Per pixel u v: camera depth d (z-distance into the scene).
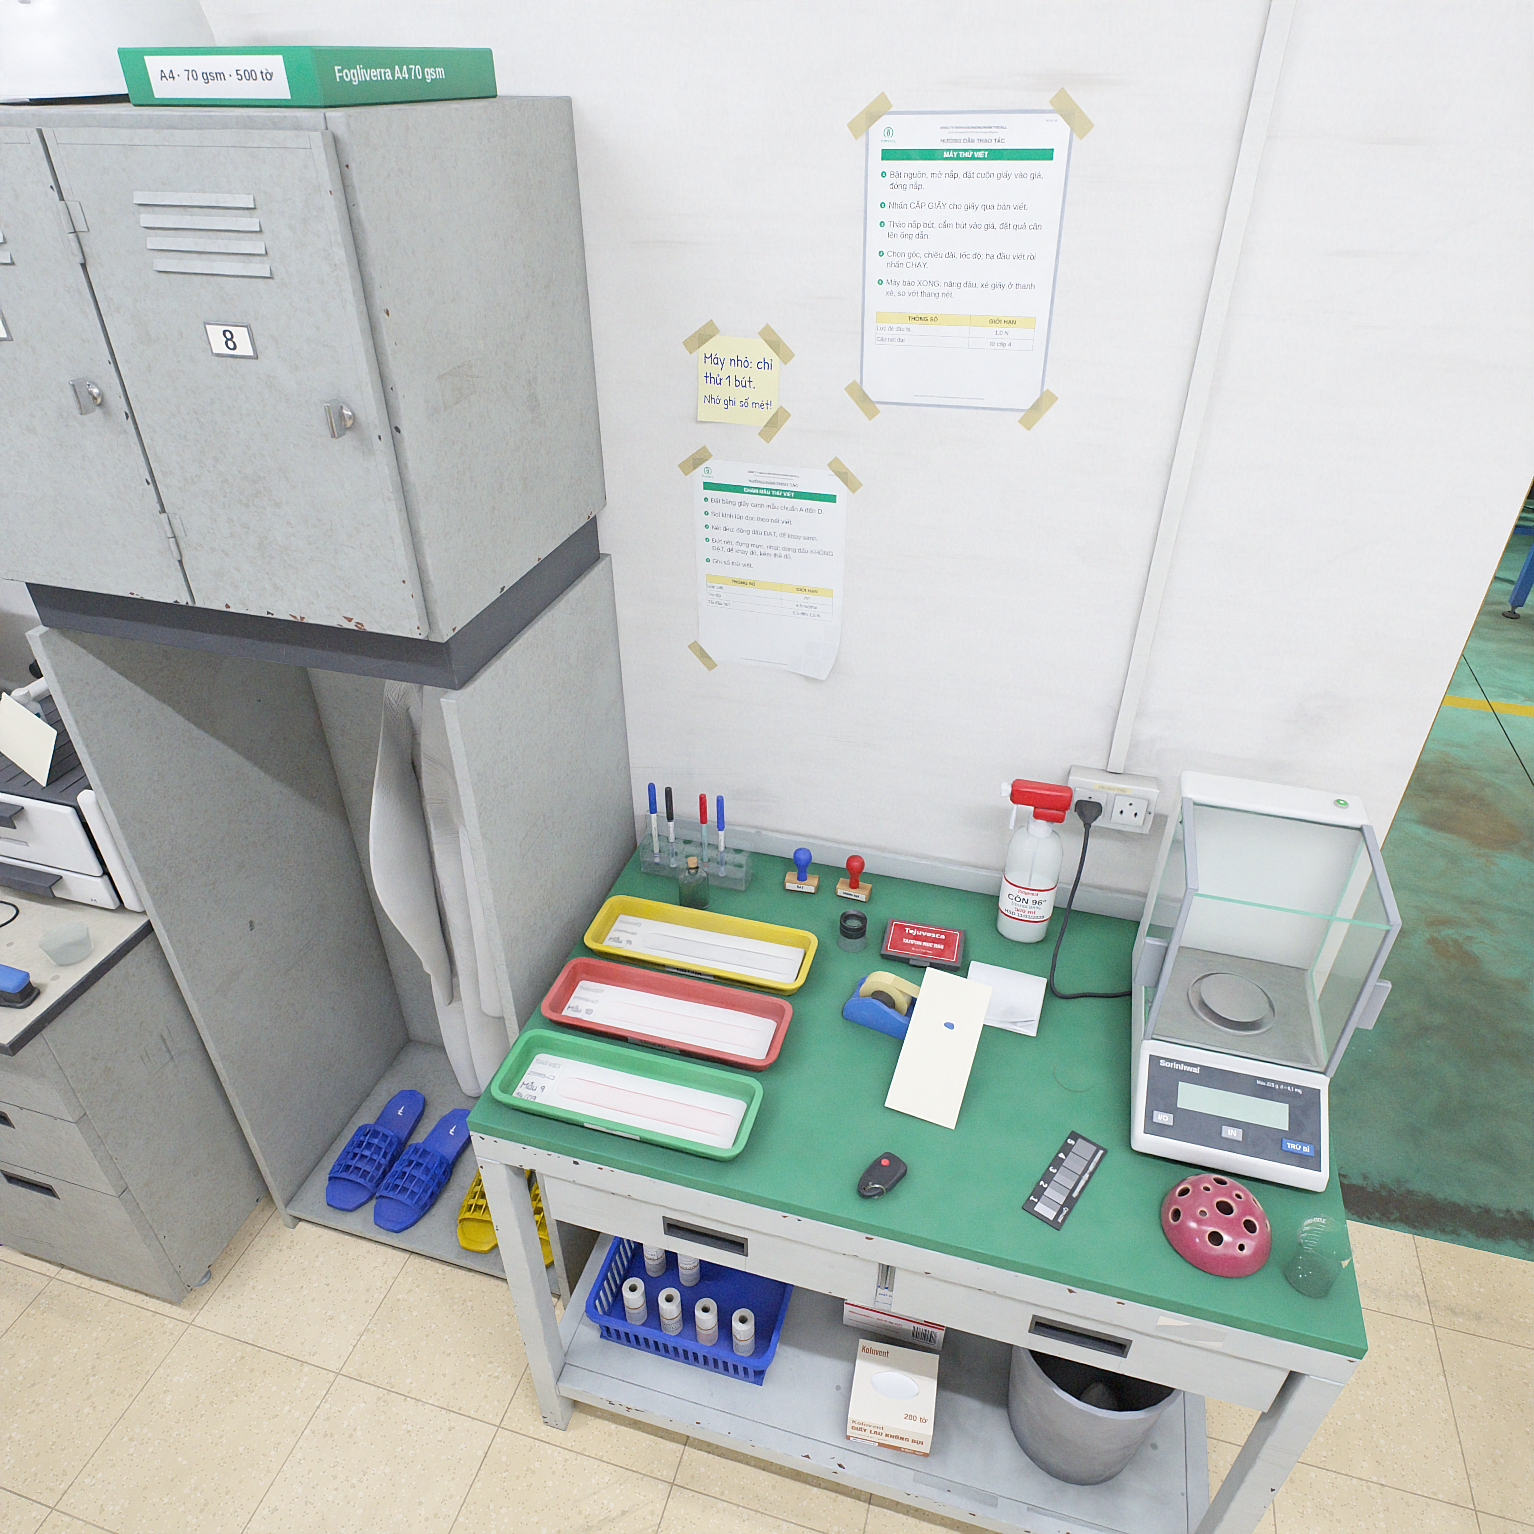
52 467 1.112
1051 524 1.308
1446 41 0.963
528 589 1.295
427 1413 1.721
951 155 1.121
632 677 1.611
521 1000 1.444
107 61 1.027
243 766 1.668
